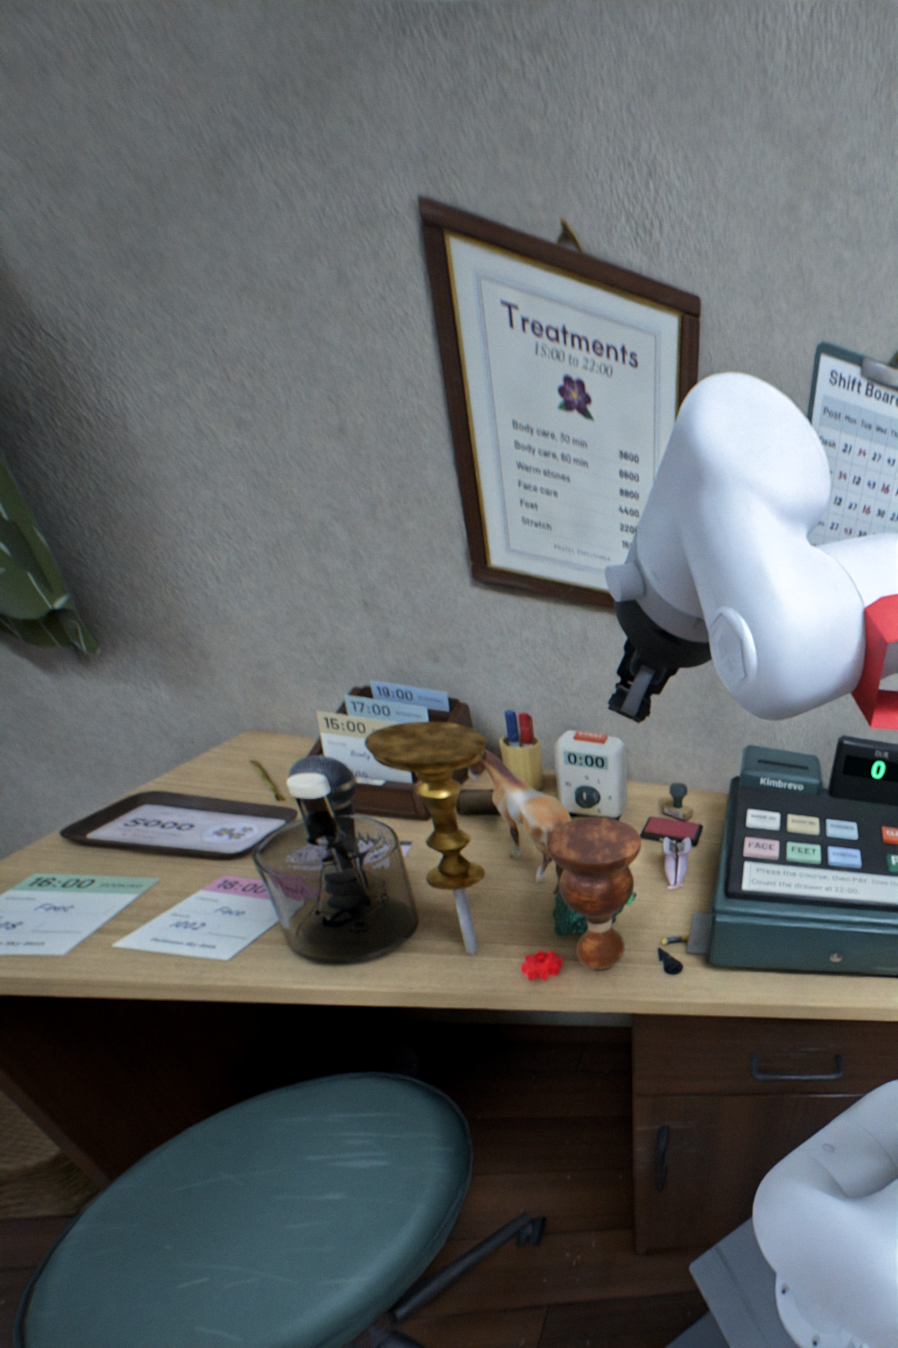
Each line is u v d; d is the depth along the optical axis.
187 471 0.735
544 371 0.727
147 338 0.665
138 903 0.622
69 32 0.547
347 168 0.619
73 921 0.586
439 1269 1.027
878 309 0.755
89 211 0.608
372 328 0.690
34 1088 0.655
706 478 0.251
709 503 0.255
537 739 0.943
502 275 0.675
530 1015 1.376
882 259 0.728
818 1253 0.342
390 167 0.623
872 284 0.740
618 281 0.690
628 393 0.753
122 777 0.928
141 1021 0.769
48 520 0.740
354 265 0.659
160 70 0.567
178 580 0.796
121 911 0.609
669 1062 0.774
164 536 0.767
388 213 0.641
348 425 0.735
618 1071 1.412
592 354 0.726
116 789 0.937
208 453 0.728
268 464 0.743
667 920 0.797
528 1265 1.062
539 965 0.663
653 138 0.642
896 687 1.056
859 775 0.969
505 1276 1.041
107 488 0.732
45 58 0.553
